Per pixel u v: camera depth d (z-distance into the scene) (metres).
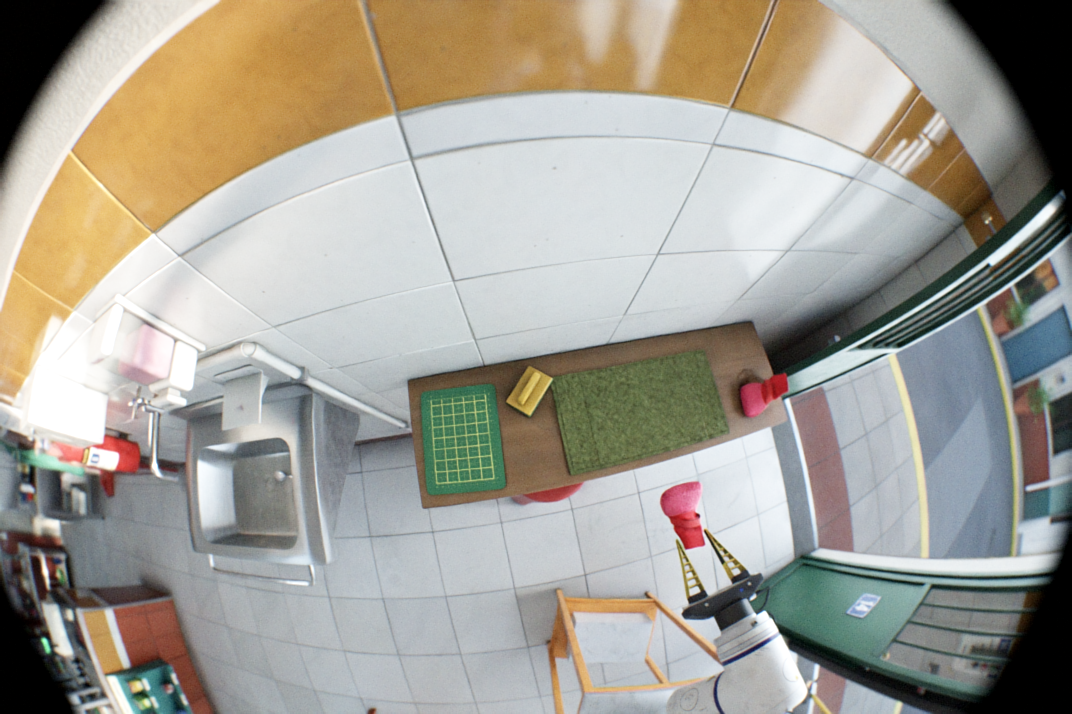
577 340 0.723
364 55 0.134
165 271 0.223
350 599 1.225
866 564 0.791
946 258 0.389
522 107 0.208
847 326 0.904
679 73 0.177
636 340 0.779
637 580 1.274
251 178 0.189
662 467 1.443
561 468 0.684
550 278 0.468
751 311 0.736
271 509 0.702
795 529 1.300
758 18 0.108
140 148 0.094
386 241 0.326
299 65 0.121
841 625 0.589
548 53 0.163
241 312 0.353
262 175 0.192
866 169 0.244
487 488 0.668
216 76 0.092
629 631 0.992
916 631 0.348
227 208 0.204
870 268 0.554
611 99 0.206
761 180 0.300
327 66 0.131
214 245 0.234
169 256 0.210
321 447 0.666
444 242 0.352
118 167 0.089
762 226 0.392
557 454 0.694
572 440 0.699
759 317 0.792
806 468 1.408
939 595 0.316
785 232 0.408
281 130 0.163
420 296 0.445
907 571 0.539
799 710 0.841
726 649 0.302
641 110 0.217
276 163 0.189
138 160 0.101
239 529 0.673
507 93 0.195
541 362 0.760
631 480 1.427
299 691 0.984
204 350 0.401
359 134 0.196
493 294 0.482
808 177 0.284
